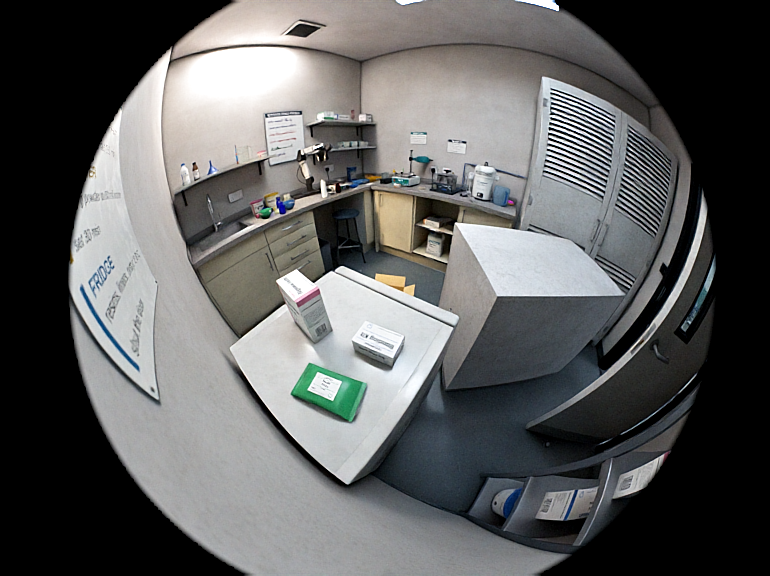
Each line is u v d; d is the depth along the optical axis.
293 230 1.488
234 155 1.105
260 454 0.173
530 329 0.688
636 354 0.284
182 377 0.136
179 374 0.132
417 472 0.770
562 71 0.515
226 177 1.144
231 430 0.161
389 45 1.059
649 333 0.237
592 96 0.347
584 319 0.660
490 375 0.963
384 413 0.383
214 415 0.151
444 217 2.180
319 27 0.548
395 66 1.374
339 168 2.216
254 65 0.653
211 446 0.092
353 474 0.268
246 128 1.052
